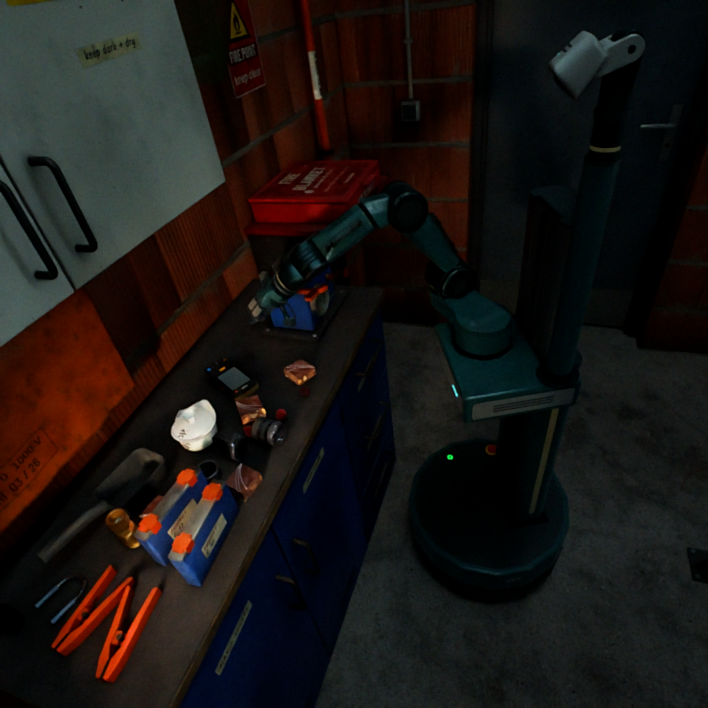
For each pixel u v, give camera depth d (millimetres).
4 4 522
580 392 2205
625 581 1542
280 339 1253
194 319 1276
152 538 749
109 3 648
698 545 1603
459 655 1435
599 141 687
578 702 1309
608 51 606
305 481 1029
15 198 528
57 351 798
